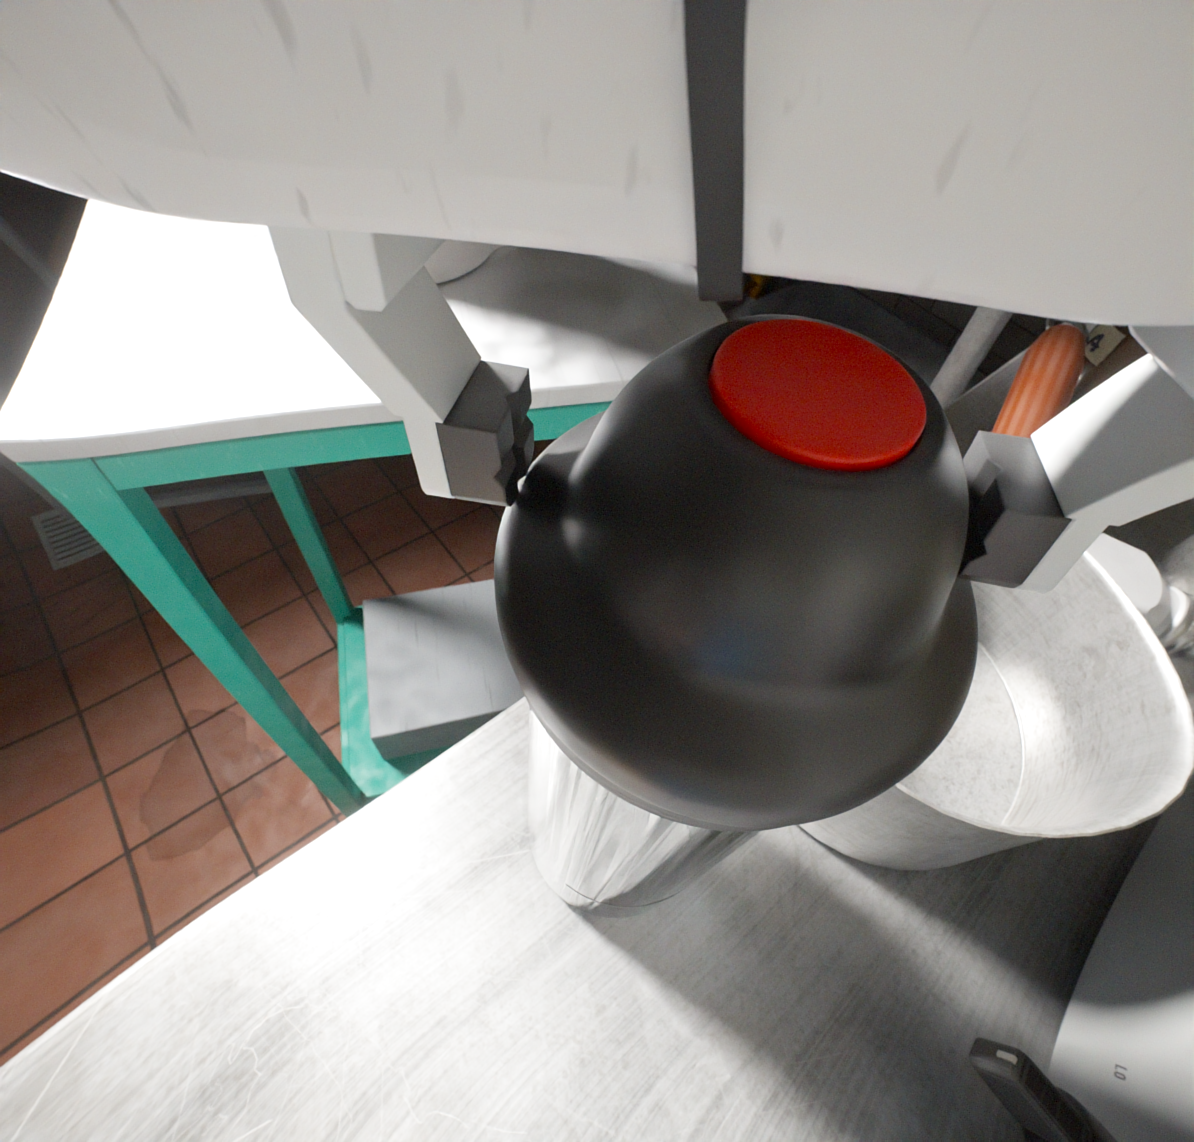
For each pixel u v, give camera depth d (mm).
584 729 85
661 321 447
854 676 80
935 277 55
